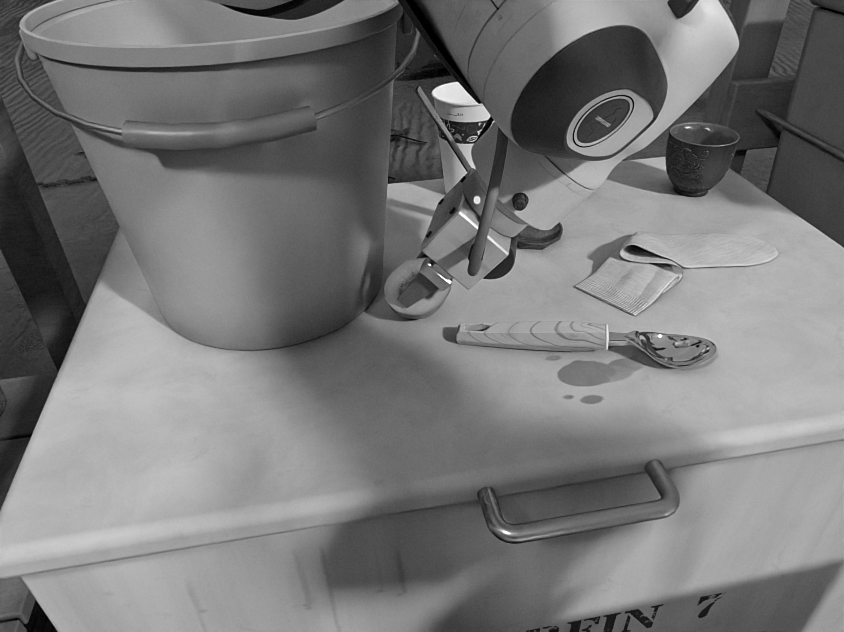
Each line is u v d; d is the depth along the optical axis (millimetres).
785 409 471
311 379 511
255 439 460
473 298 597
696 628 637
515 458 440
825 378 497
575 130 354
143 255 505
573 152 370
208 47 372
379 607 514
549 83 331
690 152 710
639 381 499
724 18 374
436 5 377
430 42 389
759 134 925
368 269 559
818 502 540
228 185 435
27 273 803
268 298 504
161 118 402
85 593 440
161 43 580
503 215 479
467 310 581
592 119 352
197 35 595
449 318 572
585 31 322
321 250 497
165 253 484
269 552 449
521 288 608
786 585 617
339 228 498
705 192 753
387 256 662
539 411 476
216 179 431
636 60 335
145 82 387
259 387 505
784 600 635
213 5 590
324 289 523
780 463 497
